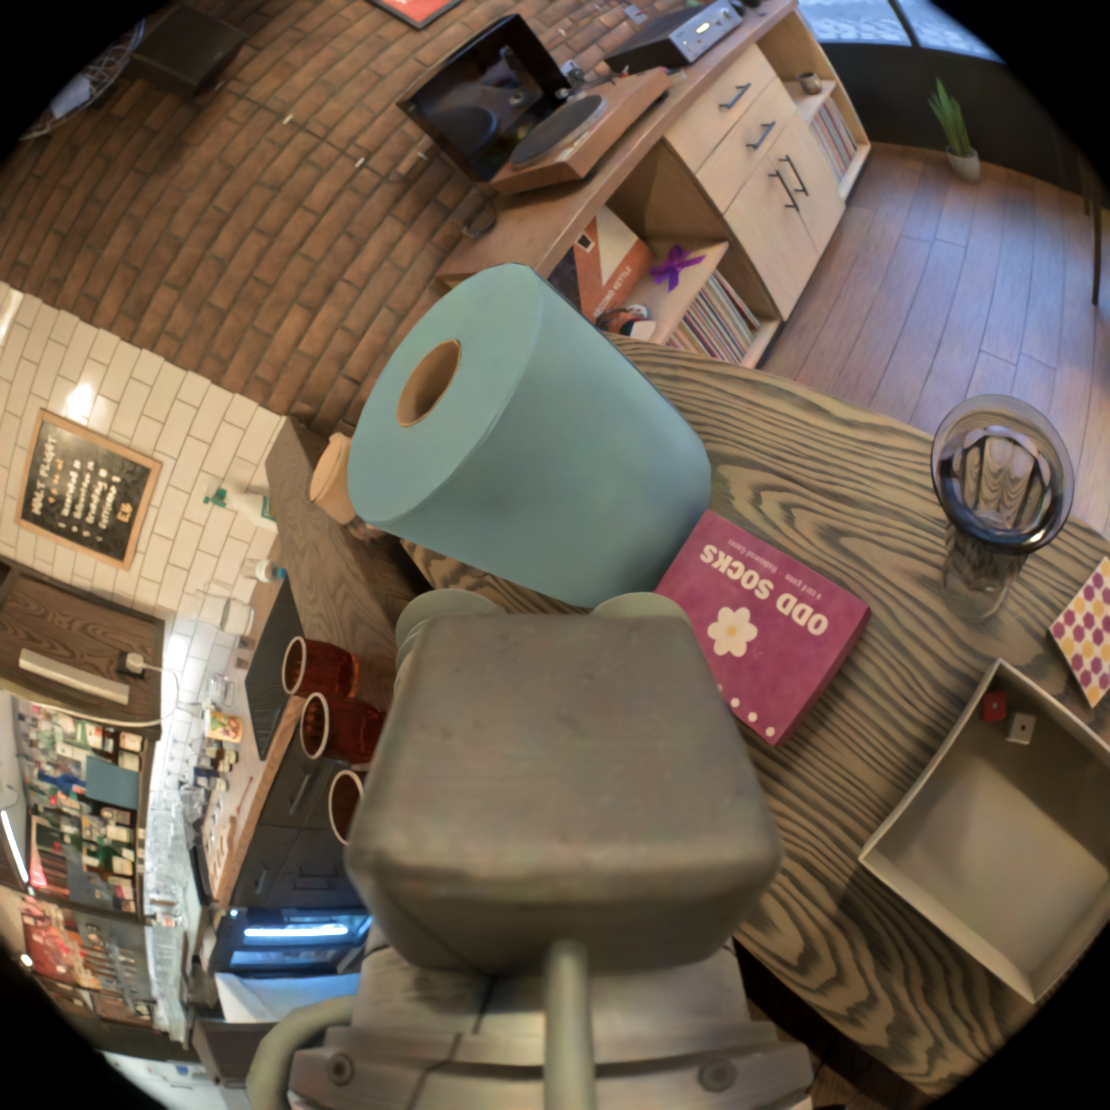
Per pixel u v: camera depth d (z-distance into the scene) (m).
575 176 0.853
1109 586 0.138
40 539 0.866
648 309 1.212
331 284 1.110
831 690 0.260
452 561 0.549
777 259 1.224
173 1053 1.498
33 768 0.991
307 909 1.360
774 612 0.275
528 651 0.050
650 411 0.302
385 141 0.963
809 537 0.300
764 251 1.182
